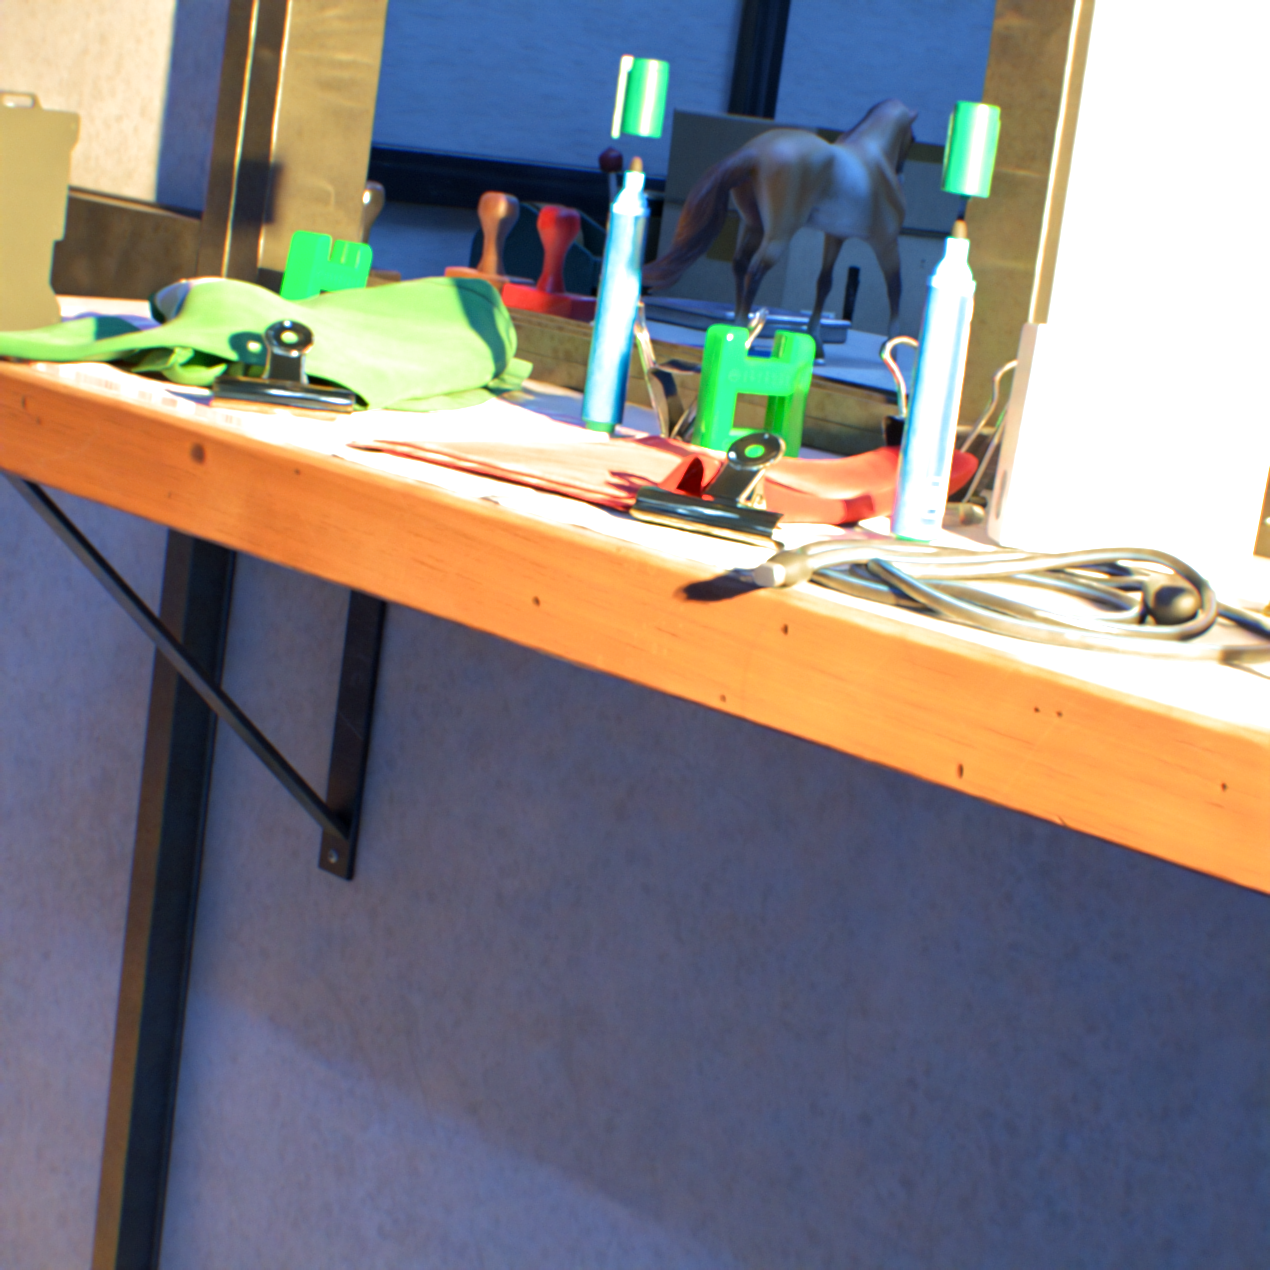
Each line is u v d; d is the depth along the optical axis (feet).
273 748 4.907
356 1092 5.075
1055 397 3.303
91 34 5.596
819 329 6.263
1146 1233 3.892
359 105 5.160
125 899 5.560
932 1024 4.151
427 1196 4.945
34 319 4.115
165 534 5.445
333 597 5.093
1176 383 3.315
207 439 3.510
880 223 5.756
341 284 4.526
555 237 5.739
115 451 3.647
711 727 4.451
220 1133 5.359
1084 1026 3.961
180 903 5.384
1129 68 3.832
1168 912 3.860
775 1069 4.369
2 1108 5.886
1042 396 3.304
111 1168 5.461
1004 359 3.970
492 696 4.803
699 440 3.861
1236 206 3.719
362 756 5.025
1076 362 3.300
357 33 5.125
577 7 12.733
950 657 2.702
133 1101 5.408
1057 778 2.617
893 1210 4.208
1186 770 2.518
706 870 4.463
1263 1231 3.760
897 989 4.196
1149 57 3.809
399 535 3.258
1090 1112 3.956
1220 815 2.493
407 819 4.962
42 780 5.755
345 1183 5.102
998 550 3.114
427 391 3.890
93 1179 5.658
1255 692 2.654
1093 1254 3.955
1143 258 3.824
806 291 12.180
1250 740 2.471
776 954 4.363
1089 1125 3.957
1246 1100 3.776
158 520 3.585
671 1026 4.523
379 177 12.130
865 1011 4.240
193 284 3.939
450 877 4.886
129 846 5.547
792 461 3.706
